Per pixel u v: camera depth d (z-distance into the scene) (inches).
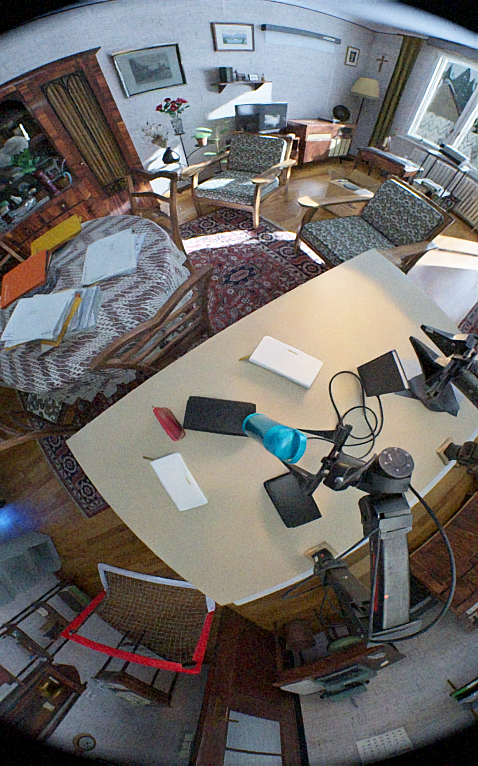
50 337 25.05
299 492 22.37
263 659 26.41
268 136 43.68
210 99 35.52
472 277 63.15
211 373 26.73
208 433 25.37
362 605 8.31
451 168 48.22
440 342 11.17
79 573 48.29
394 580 7.29
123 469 24.94
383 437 23.99
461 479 48.73
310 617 41.63
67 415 41.15
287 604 43.98
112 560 49.87
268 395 25.86
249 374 26.46
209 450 24.98
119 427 26.04
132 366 30.42
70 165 33.97
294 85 33.03
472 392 8.98
